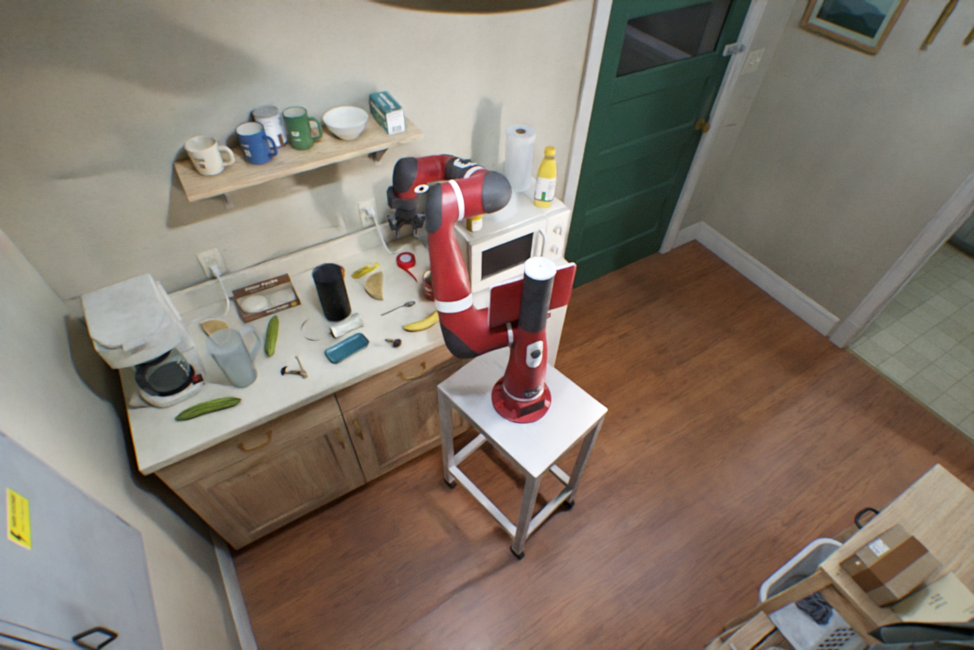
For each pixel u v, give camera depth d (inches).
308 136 62.33
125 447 63.78
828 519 93.22
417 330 72.25
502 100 79.88
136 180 60.35
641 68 159.17
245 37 56.52
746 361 116.39
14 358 46.93
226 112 60.54
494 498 94.14
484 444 101.18
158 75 54.69
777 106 111.31
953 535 60.01
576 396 70.56
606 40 82.82
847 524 92.71
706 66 99.66
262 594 82.80
